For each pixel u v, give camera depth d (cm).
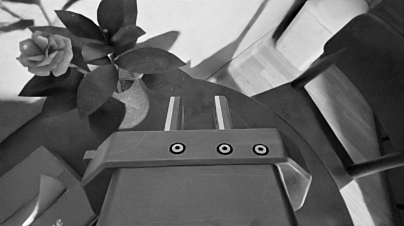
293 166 13.3
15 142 44.9
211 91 55.4
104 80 29.5
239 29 103.6
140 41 58.3
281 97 92.7
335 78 157.5
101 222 10.7
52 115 30.1
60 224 35.3
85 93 27.4
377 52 71.5
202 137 14.3
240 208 11.1
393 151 132.9
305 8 126.6
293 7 142.1
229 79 143.5
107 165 12.9
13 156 44.1
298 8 153.7
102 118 31.4
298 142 55.0
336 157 88.5
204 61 103.6
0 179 36.0
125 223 10.6
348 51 76.9
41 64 23.2
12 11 32.5
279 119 56.1
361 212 130.9
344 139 143.8
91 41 27.4
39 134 46.0
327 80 155.9
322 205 51.2
